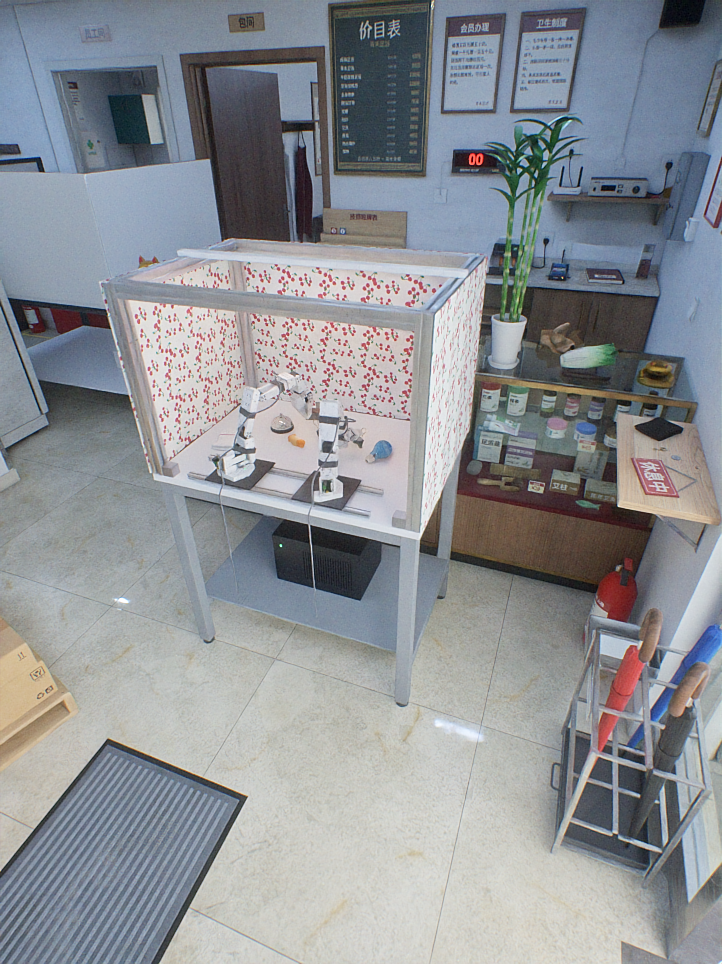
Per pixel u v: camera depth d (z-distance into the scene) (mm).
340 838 1602
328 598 2077
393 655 2142
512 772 1756
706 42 2819
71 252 3132
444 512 2128
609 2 2869
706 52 2838
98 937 1410
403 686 1886
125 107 7442
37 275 3312
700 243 2320
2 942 1404
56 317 5158
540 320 3447
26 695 1797
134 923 1434
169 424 1788
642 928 1417
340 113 3584
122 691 2022
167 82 3881
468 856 1559
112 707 1968
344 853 1570
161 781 1740
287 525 2088
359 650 2164
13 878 1522
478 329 1736
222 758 1806
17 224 3162
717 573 1426
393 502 1605
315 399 2133
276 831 1620
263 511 1673
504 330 1983
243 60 3622
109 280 1438
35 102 4321
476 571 2529
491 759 1793
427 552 2625
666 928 1417
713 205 2167
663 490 1473
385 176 3697
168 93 3913
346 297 1868
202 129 4011
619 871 1524
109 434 3668
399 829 1621
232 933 1419
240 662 2123
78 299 3297
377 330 1894
